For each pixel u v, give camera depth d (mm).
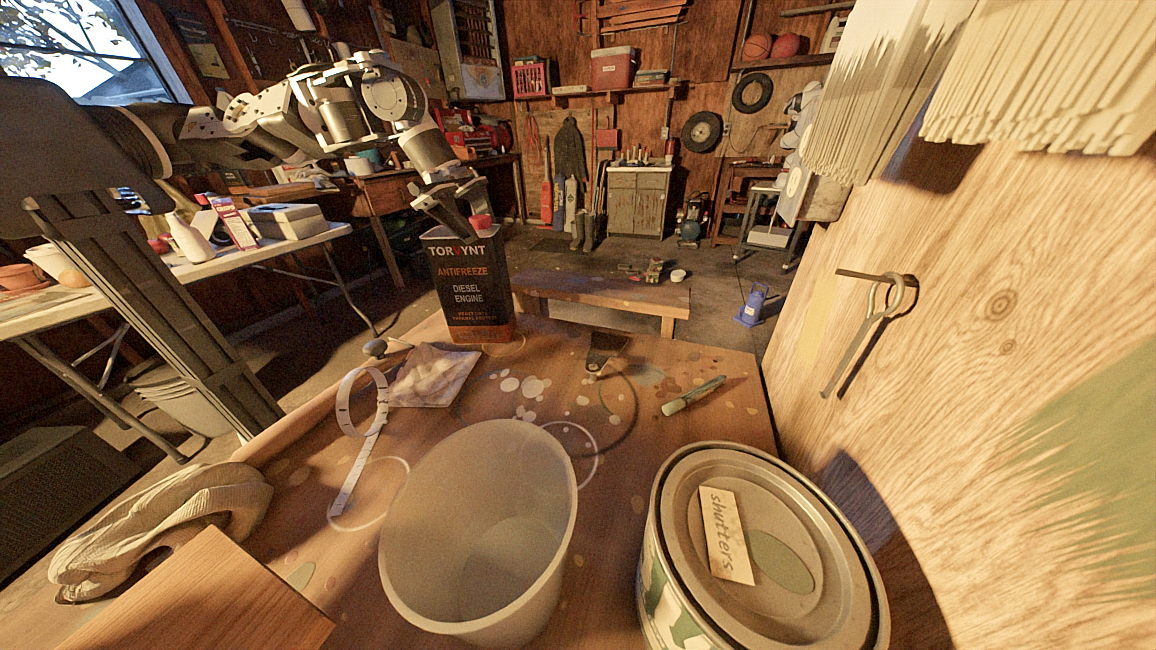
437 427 371
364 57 327
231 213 1278
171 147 459
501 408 393
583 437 351
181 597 196
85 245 401
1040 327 120
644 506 285
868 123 150
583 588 236
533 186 4074
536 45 3263
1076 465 102
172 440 1356
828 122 197
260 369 1760
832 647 125
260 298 2111
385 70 347
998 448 127
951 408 150
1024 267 128
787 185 324
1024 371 122
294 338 2024
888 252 214
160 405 1226
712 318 2056
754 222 3031
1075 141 76
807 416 290
